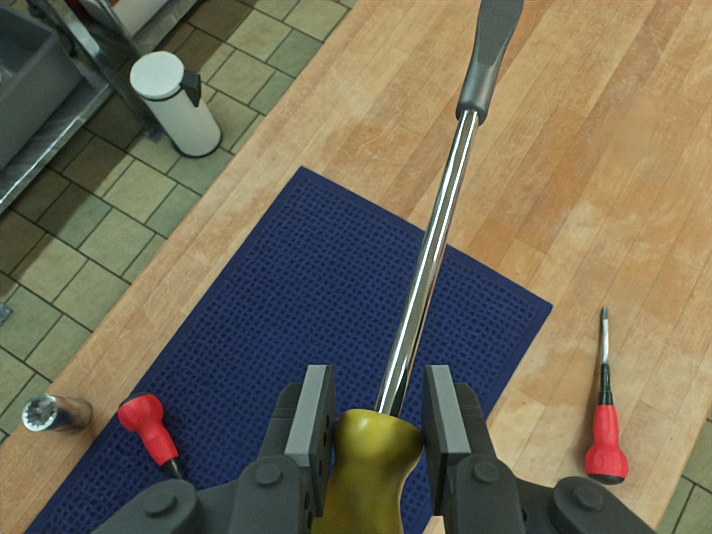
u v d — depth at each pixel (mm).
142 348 447
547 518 77
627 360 436
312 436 89
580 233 470
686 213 473
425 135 502
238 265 464
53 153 1270
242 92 1561
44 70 1202
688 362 434
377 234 469
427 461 109
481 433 97
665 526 1196
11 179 1231
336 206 478
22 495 415
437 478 90
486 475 77
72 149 1515
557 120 504
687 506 1207
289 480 77
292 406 104
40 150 1252
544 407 426
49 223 1449
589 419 423
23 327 1363
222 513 76
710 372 432
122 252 1419
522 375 434
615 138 497
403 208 480
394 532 102
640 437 418
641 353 437
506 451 417
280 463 81
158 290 462
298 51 1600
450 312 447
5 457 423
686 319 445
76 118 1277
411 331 122
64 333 1356
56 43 1194
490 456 84
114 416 428
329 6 1647
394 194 484
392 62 527
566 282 457
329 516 99
